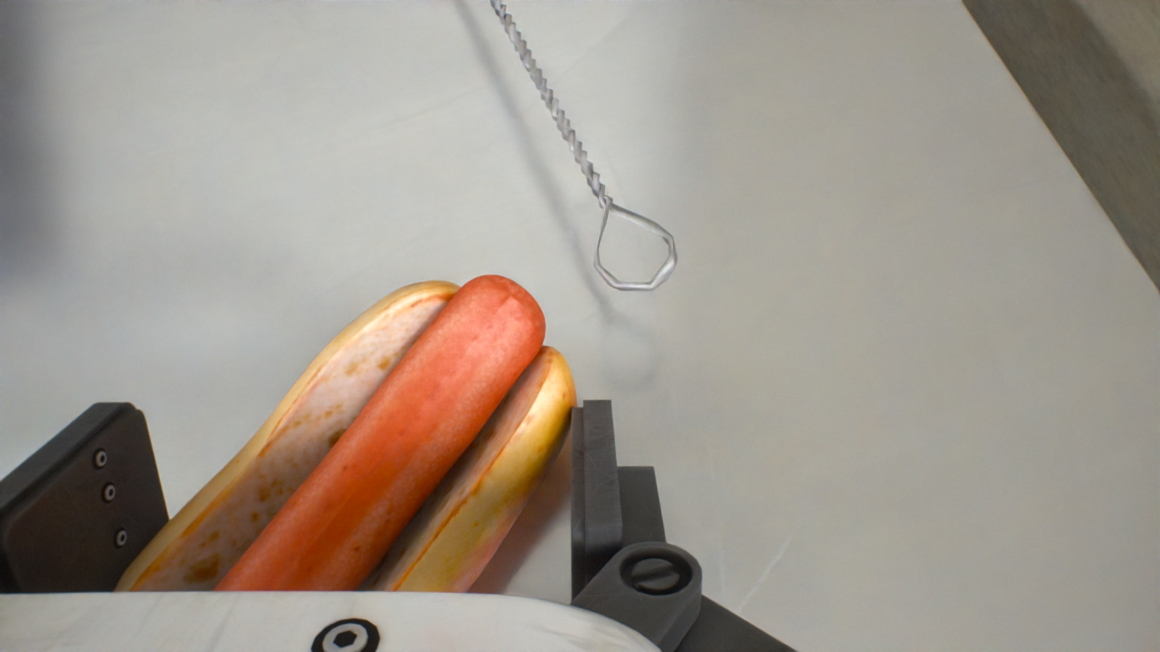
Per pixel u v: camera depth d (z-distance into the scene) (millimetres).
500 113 204
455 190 196
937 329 177
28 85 214
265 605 76
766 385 174
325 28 217
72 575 124
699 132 199
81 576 126
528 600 77
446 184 197
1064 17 368
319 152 202
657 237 189
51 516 119
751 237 187
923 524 161
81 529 126
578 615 75
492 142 201
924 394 171
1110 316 176
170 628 73
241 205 197
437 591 135
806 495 164
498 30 214
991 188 190
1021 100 199
